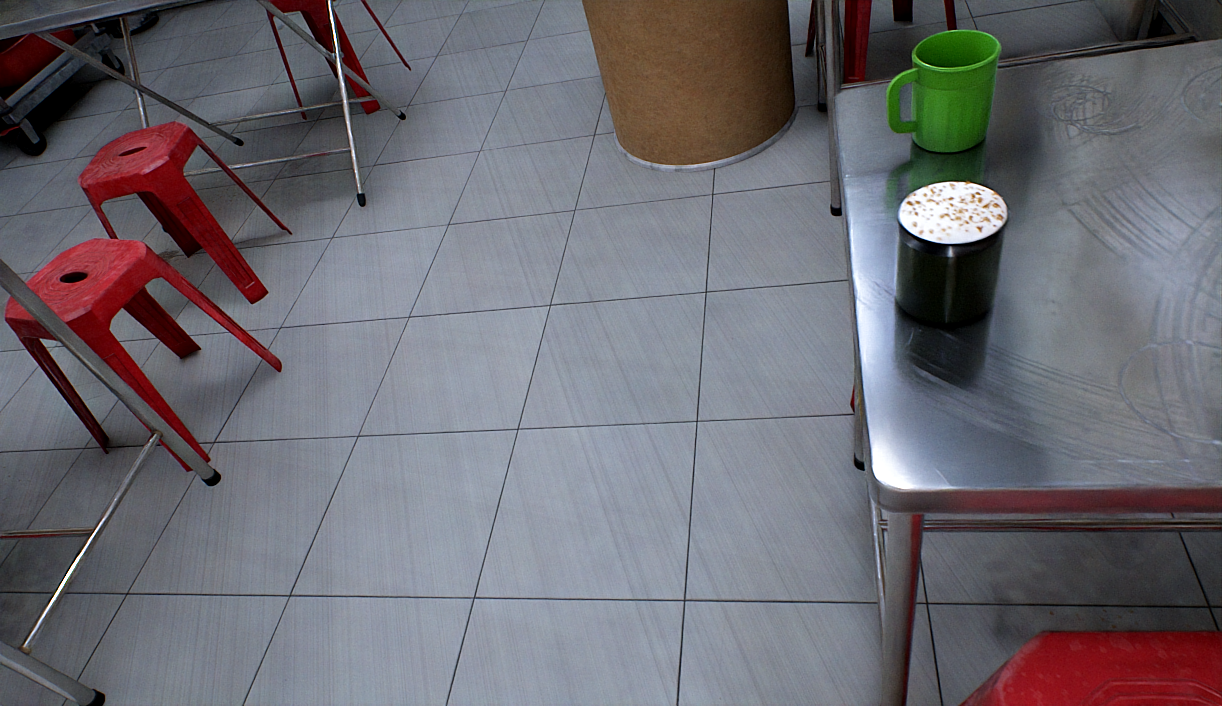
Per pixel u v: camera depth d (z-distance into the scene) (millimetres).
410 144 2786
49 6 2212
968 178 822
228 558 1677
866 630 1275
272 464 1842
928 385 654
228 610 1585
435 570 1540
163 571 1693
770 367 1703
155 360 2234
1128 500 567
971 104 812
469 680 1368
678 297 1923
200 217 2166
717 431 1617
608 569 1456
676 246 2059
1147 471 560
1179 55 885
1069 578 1259
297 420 1927
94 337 1669
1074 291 687
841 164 889
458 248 2278
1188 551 1247
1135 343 636
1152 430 581
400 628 1469
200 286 2451
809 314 1785
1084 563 1270
